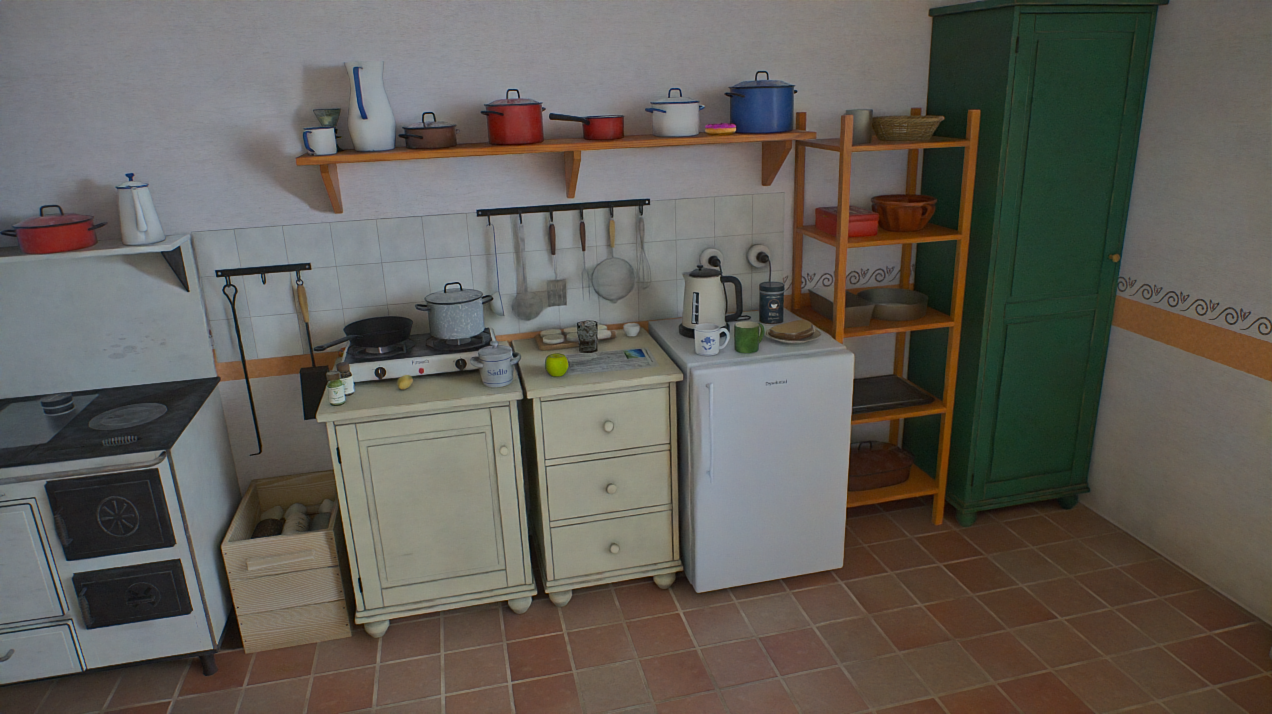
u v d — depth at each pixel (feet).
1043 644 8.330
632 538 9.075
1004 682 7.831
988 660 8.134
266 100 8.475
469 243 9.386
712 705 7.679
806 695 7.763
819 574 9.652
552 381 8.407
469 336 8.780
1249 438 8.510
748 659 8.277
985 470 10.232
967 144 9.096
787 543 9.223
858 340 11.020
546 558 8.894
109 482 7.302
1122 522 10.350
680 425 9.035
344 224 9.001
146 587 7.632
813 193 10.233
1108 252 9.692
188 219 8.634
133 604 7.650
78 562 7.514
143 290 8.621
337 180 8.770
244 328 9.075
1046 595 9.109
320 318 9.240
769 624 8.799
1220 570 9.008
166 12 8.028
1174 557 9.608
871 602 9.106
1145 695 7.590
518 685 8.018
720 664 8.219
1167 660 8.028
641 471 8.851
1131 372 9.968
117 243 8.165
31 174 8.162
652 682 8.002
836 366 8.685
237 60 8.302
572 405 8.430
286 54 8.393
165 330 8.792
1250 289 8.330
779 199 10.122
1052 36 8.711
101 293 8.532
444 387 8.337
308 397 9.347
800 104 9.851
